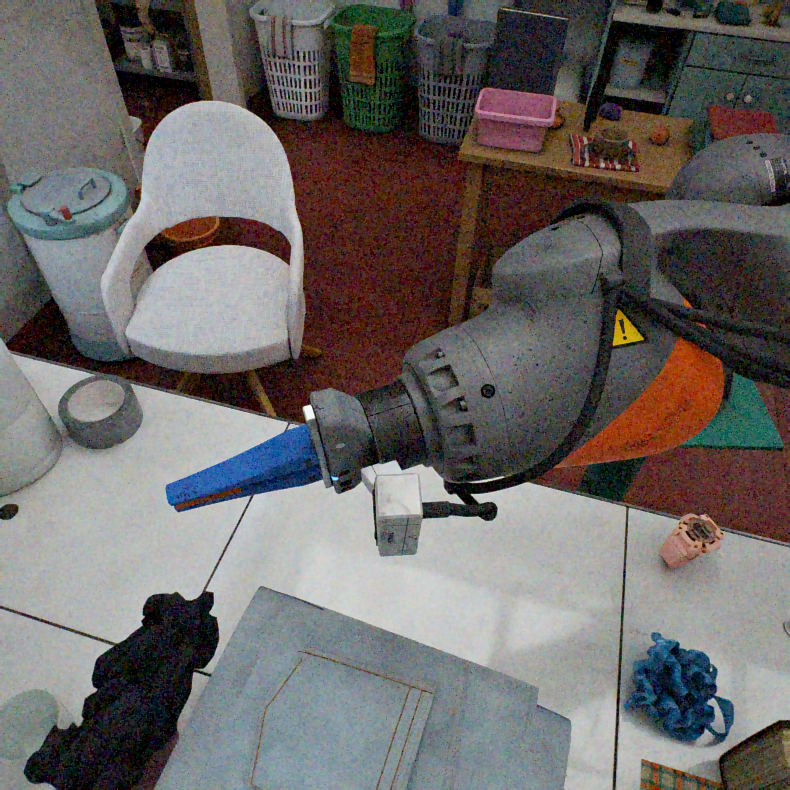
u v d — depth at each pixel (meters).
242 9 3.236
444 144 3.460
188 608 0.565
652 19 2.677
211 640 0.579
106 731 0.490
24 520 0.854
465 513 0.361
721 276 0.414
